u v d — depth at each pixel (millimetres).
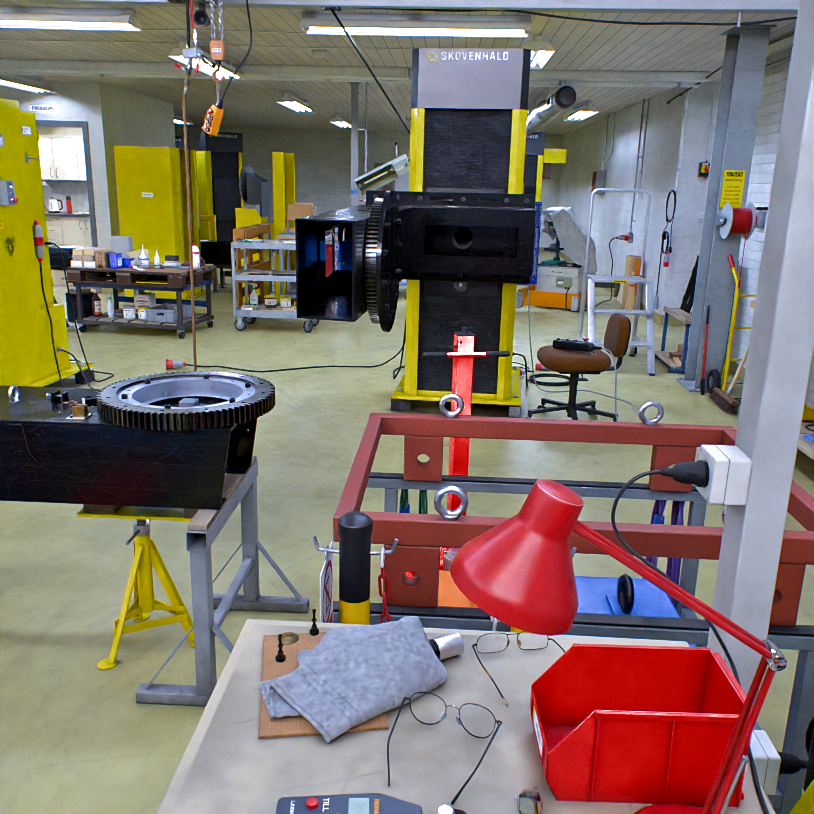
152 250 10067
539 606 763
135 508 2616
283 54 7368
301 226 3136
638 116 10855
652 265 9790
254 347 7553
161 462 2339
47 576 3180
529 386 6338
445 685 1220
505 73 4855
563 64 7579
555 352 5205
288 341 7870
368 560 1502
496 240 5052
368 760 1059
